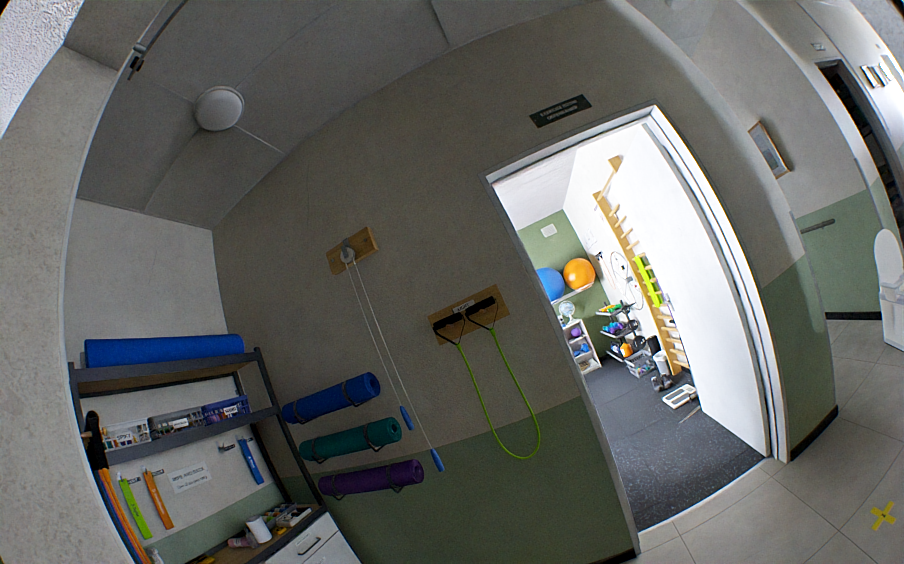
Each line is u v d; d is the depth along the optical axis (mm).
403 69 1360
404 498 1252
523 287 1179
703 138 988
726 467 1092
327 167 1472
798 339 802
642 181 1539
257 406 1527
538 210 4874
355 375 1347
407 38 1162
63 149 113
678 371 2734
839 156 748
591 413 1077
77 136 132
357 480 1186
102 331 764
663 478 1398
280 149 1496
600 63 1128
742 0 804
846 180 761
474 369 1209
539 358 1146
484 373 1197
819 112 758
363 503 1308
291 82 1111
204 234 1680
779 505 577
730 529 695
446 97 1319
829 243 1137
